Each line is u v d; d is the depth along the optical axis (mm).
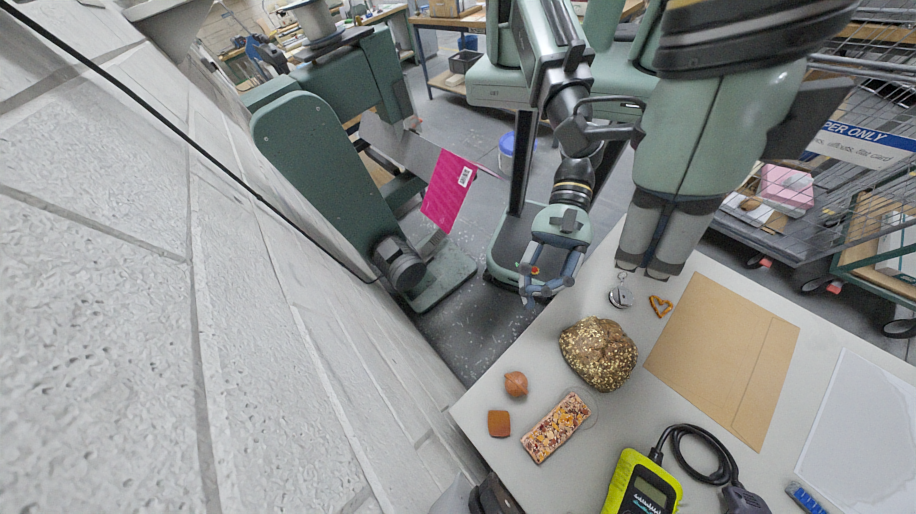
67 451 63
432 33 3426
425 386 504
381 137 794
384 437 223
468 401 334
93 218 122
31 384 66
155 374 99
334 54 484
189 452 89
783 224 1051
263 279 250
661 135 100
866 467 220
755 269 1156
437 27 1971
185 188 234
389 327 663
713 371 295
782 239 1028
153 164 211
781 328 304
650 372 310
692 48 81
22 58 152
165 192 199
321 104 447
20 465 55
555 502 258
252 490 98
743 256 1204
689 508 233
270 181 671
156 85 370
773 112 79
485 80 524
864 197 1025
